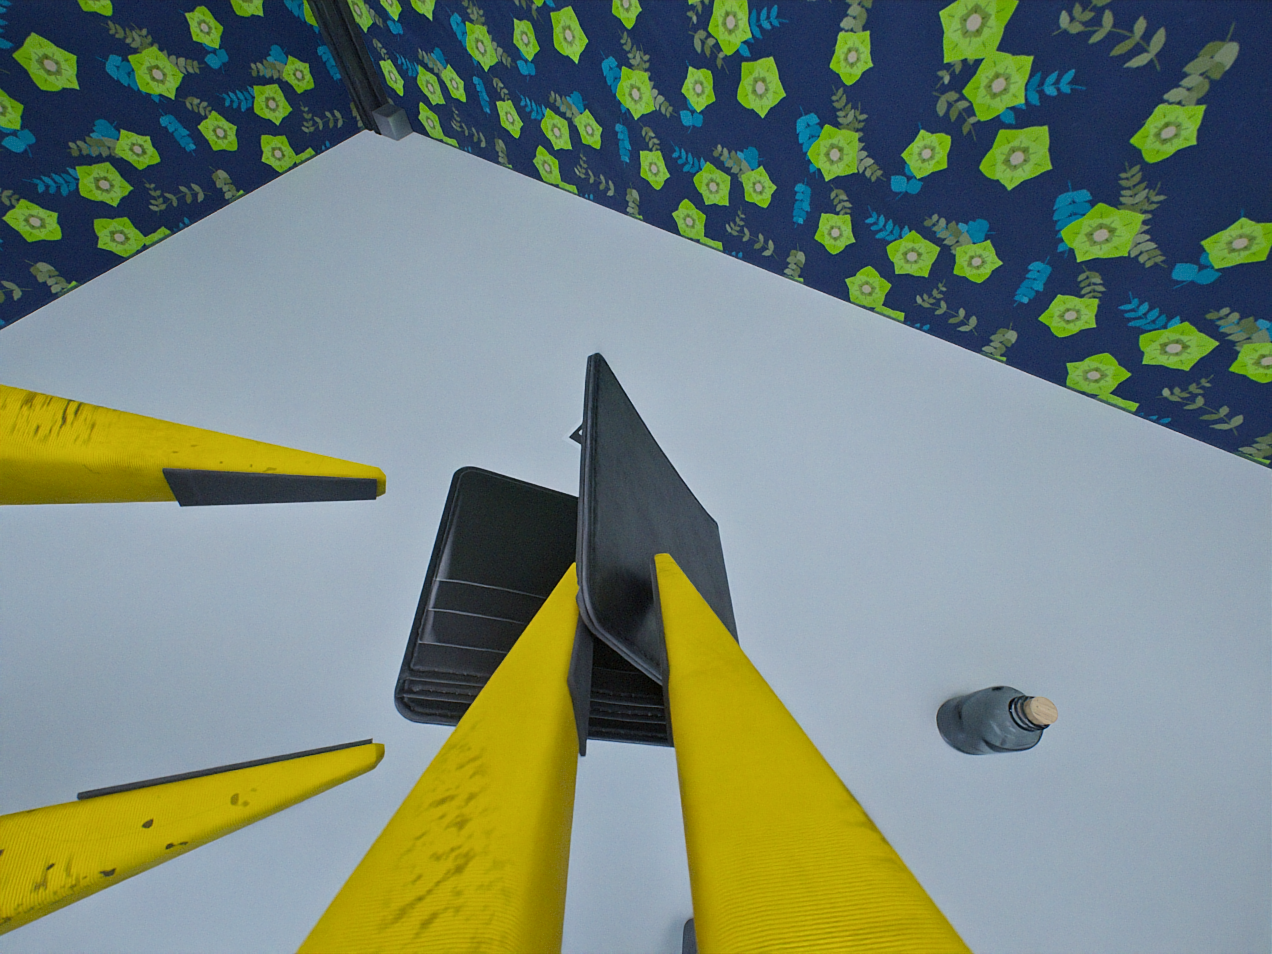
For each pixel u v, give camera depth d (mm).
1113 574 450
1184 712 393
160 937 339
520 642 95
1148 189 406
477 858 55
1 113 566
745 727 69
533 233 719
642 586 126
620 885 347
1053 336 526
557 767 71
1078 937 329
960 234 506
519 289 659
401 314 640
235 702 412
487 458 527
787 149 542
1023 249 485
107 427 120
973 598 442
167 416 565
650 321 624
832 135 507
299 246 715
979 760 380
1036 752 382
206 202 748
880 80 454
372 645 433
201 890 351
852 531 477
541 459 525
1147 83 367
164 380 592
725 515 488
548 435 540
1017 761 379
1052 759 380
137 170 674
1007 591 445
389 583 461
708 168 609
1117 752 381
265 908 345
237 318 643
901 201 515
